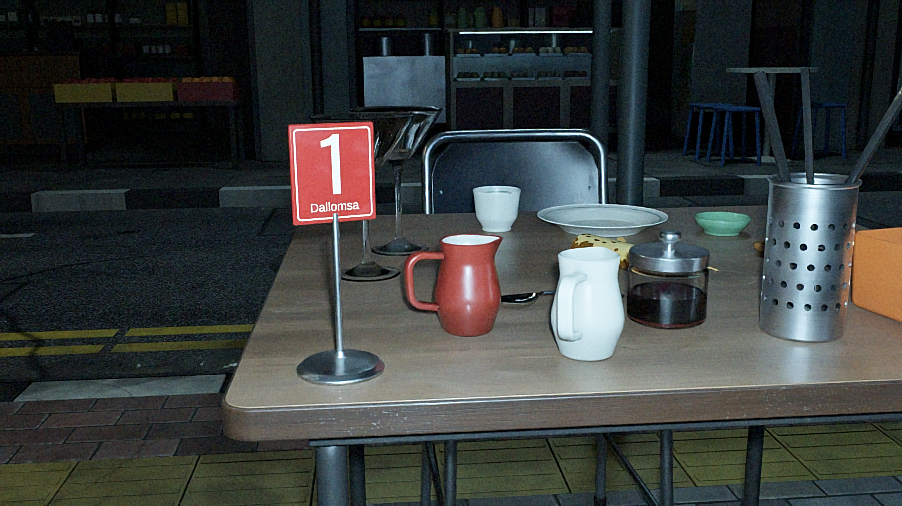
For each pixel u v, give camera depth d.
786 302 0.732
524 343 0.740
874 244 0.799
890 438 2.293
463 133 1.753
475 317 0.747
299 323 0.801
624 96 2.362
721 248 1.091
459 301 0.743
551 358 0.703
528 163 1.787
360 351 0.699
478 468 2.142
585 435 2.321
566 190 1.792
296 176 0.635
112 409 2.520
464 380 0.657
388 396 0.628
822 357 0.699
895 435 2.303
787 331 0.736
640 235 1.173
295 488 2.051
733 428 2.355
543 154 1.787
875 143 0.700
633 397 0.633
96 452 2.249
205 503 1.979
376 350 0.726
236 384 0.654
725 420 0.683
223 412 0.622
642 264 0.770
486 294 0.746
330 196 0.647
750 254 1.057
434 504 1.968
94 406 2.543
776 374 0.663
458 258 0.741
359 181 0.653
